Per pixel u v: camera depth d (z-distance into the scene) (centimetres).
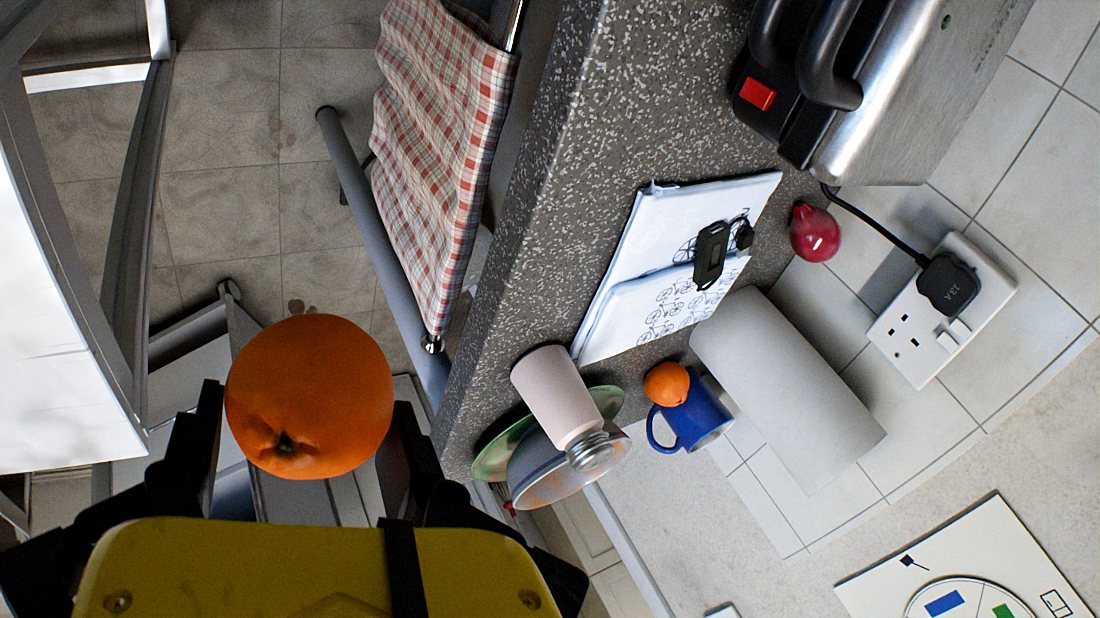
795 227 46.7
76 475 152.7
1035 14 27.3
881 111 21.7
